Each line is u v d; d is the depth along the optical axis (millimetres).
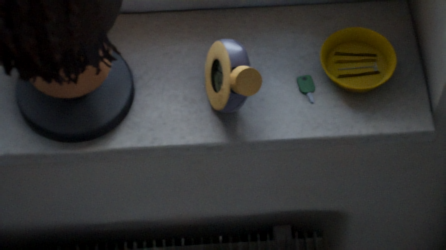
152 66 1151
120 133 1101
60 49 894
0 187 1195
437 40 1089
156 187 1224
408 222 1365
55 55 886
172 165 1179
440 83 1087
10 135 1098
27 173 1170
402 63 1158
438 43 1086
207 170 1196
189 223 1317
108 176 1191
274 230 1338
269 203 1284
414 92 1136
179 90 1133
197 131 1104
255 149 1111
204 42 1171
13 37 873
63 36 879
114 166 1171
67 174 1179
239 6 1201
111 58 945
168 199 1254
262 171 1208
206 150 1105
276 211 1305
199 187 1232
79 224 1296
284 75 1147
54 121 1090
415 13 1182
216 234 1353
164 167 1182
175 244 1370
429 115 1119
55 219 1278
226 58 1069
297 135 1103
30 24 856
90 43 914
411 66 1156
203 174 1204
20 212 1254
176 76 1144
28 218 1270
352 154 1189
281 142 1102
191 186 1228
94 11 880
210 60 1115
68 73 936
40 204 1240
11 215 1260
